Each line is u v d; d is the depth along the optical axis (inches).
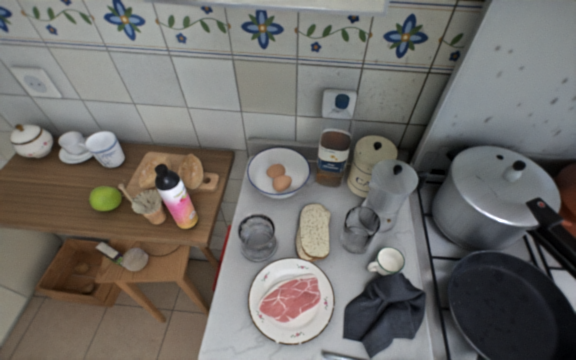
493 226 25.95
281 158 34.90
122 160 35.18
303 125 33.25
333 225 31.22
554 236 23.81
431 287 29.23
